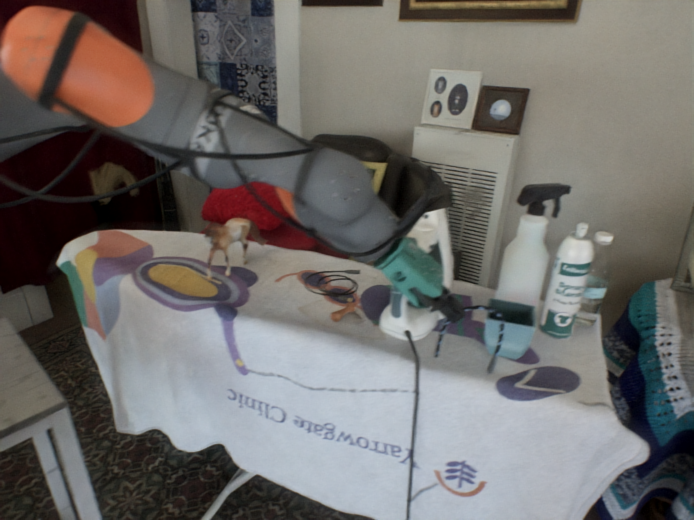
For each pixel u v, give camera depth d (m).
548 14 1.633
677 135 1.591
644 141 1.646
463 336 0.953
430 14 1.836
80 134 2.453
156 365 1.159
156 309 1.069
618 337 1.418
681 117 1.568
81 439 1.801
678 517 1.188
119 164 2.687
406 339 0.929
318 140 1.878
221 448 1.780
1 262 2.296
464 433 0.856
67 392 2.030
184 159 0.638
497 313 0.810
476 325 0.991
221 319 0.989
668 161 1.630
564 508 0.814
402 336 0.929
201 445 1.216
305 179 0.631
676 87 1.547
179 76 0.626
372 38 2.022
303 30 2.179
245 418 1.078
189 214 3.066
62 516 1.249
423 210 0.677
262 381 1.008
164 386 1.168
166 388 1.164
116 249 1.287
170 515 1.526
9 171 2.160
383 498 1.006
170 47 2.644
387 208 0.735
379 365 0.869
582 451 0.780
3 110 0.626
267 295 1.082
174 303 1.036
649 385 1.262
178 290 1.076
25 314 2.448
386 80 2.057
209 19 2.715
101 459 1.719
